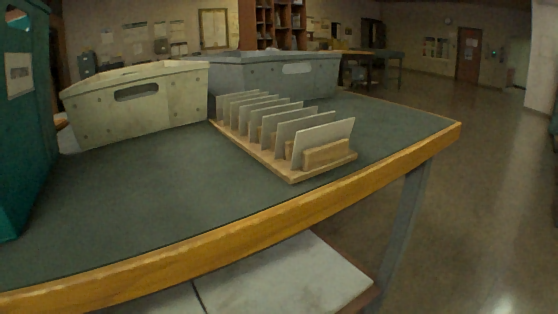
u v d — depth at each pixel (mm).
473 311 722
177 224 212
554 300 572
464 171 1807
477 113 3551
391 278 675
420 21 8402
